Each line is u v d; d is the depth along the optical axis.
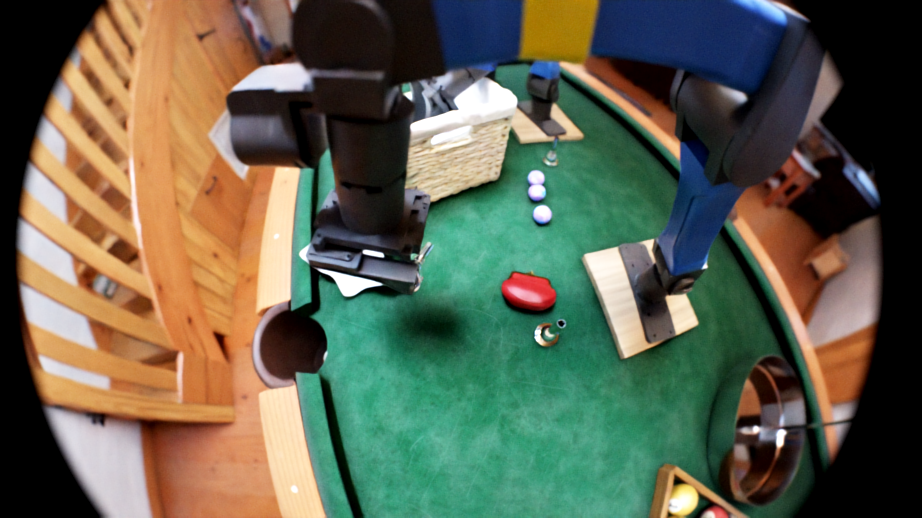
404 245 0.214
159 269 0.768
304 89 0.103
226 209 1.392
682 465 0.252
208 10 0.976
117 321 0.486
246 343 1.169
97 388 0.310
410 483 0.297
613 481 0.267
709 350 0.342
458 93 0.406
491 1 0.068
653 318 0.366
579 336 0.392
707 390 0.306
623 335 0.368
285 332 0.443
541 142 0.643
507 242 0.490
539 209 0.484
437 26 0.076
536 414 0.339
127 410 0.400
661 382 0.333
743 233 0.410
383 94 0.096
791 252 1.163
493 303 0.433
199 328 0.949
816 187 0.972
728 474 0.186
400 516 0.269
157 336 0.674
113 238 0.655
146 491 0.531
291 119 0.117
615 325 0.378
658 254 0.313
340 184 0.169
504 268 0.464
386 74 0.088
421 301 0.443
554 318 0.411
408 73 0.094
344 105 0.100
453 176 0.505
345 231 0.206
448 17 0.072
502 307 0.428
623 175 0.572
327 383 0.378
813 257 0.963
